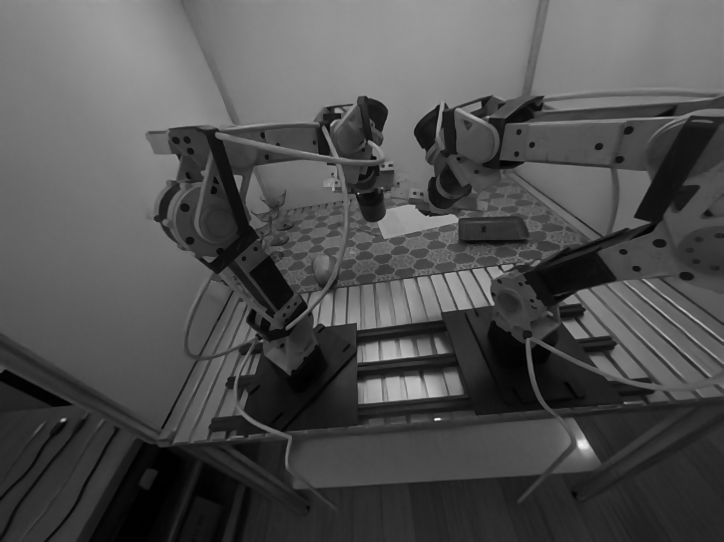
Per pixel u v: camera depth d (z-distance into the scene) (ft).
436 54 3.011
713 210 0.669
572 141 0.844
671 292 1.888
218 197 0.944
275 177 3.882
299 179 3.905
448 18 2.822
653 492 3.153
